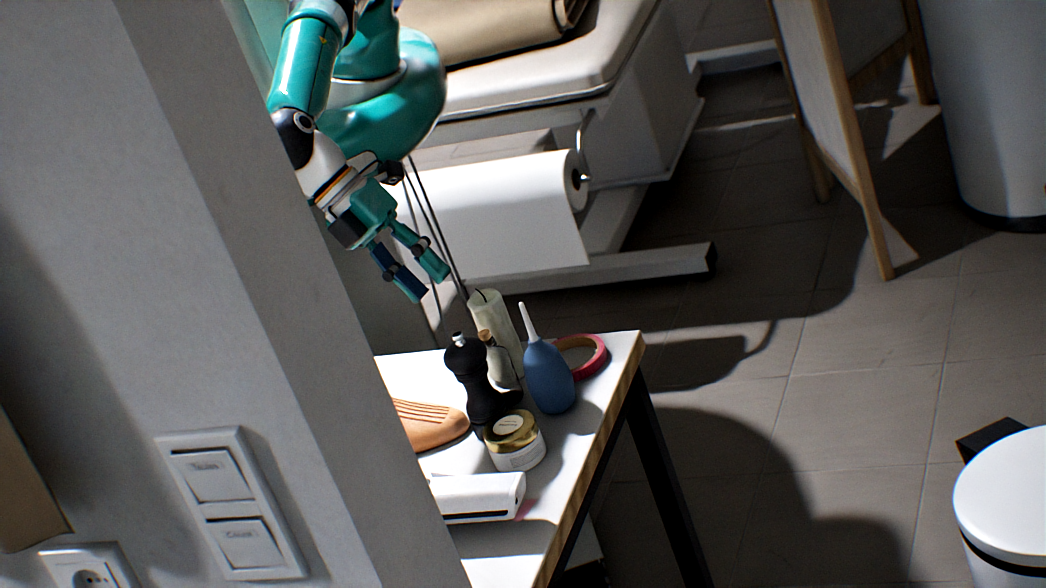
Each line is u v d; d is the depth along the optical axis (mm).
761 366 3337
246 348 1270
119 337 1306
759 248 3733
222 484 1348
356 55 2524
